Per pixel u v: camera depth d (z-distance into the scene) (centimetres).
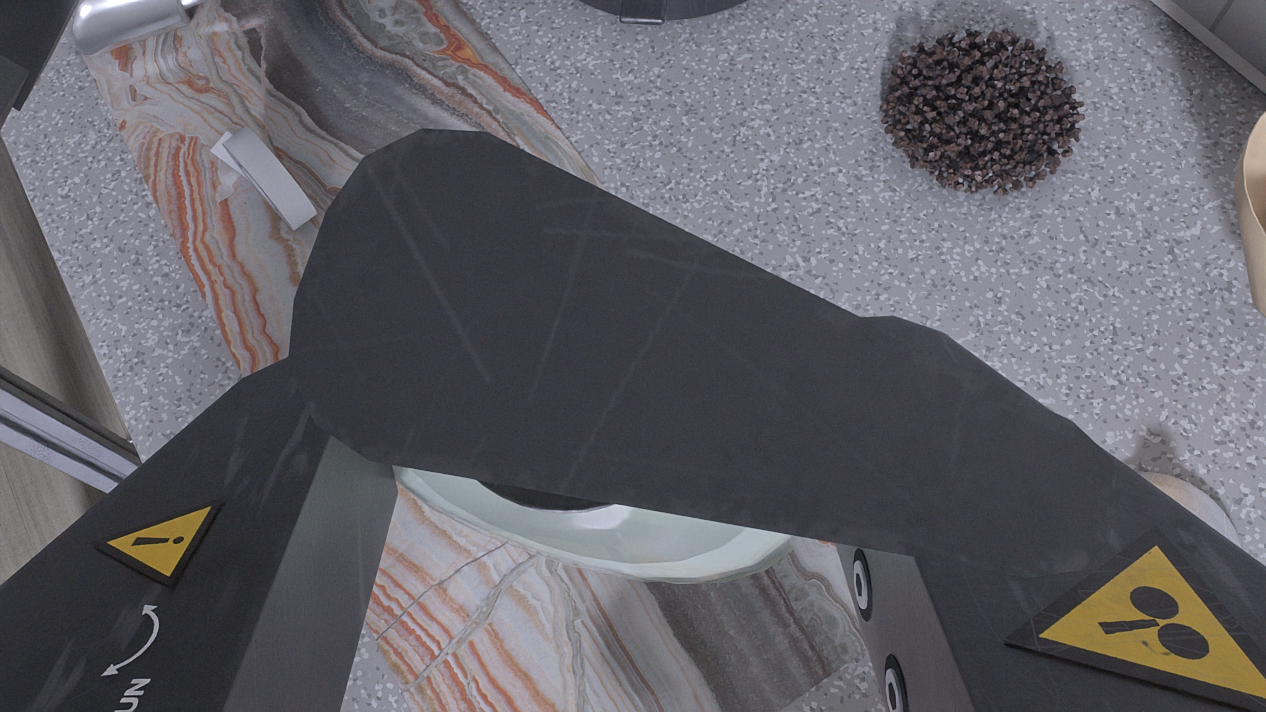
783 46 56.3
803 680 41.7
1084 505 5.8
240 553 9.6
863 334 5.9
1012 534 5.8
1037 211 50.5
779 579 43.6
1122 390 46.1
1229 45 53.1
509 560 44.9
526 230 6.0
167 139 56.9
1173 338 47.0
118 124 57.7
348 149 55.6
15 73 9.1
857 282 49.6
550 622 43.6
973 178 50.5
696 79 55.8
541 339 6.0
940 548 5.8
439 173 6.1
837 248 50.5
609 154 54.1
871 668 41.8
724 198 52.3
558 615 43.7
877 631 10.6
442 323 6.0
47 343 157.8
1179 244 49.0
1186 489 43.3
